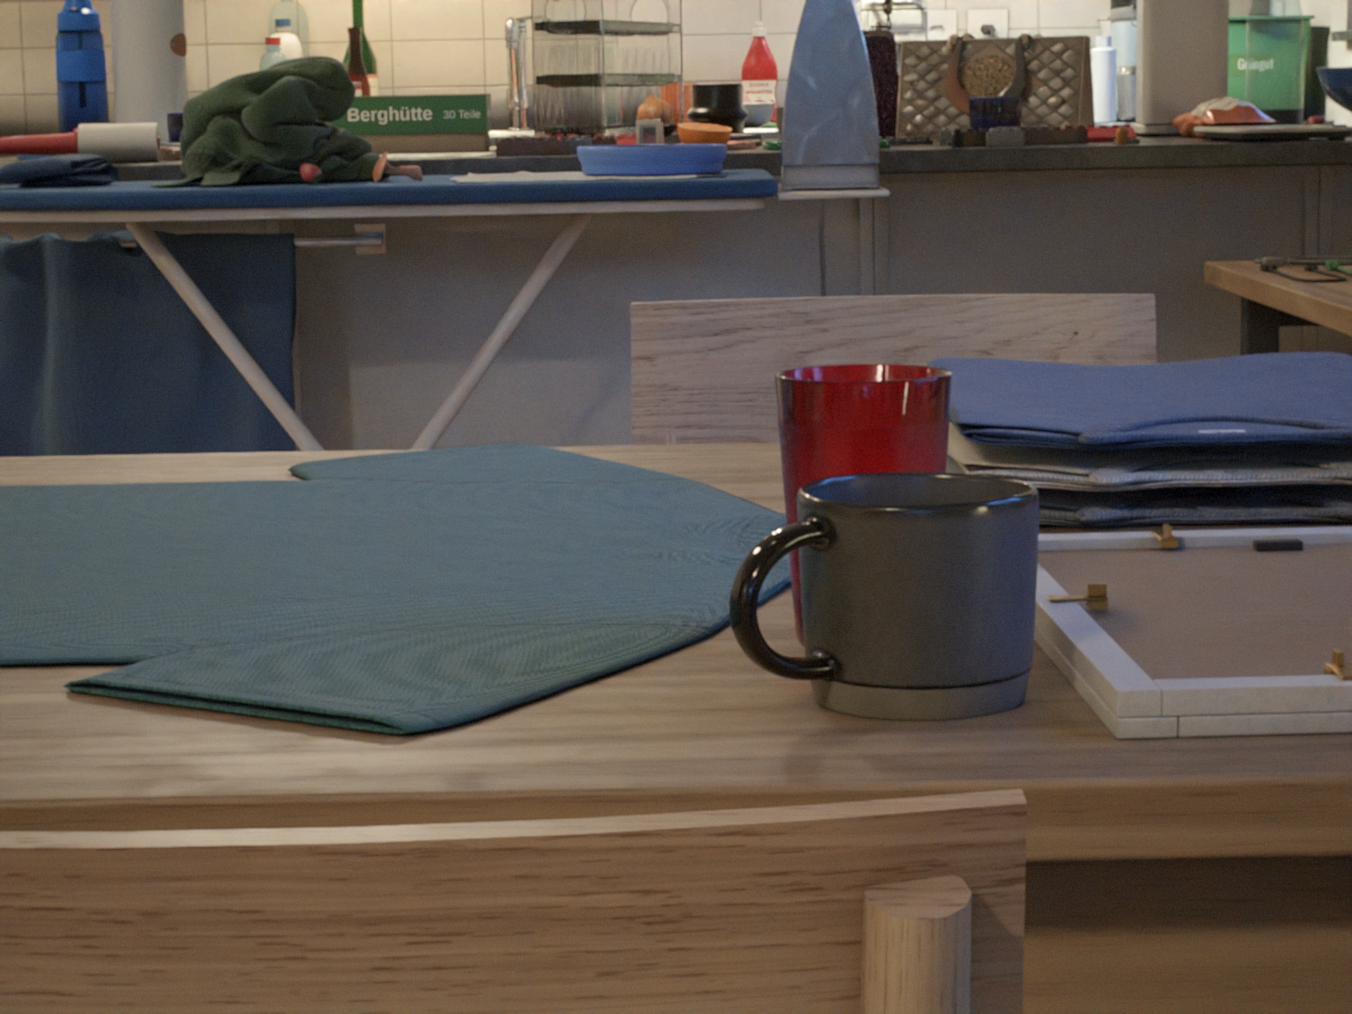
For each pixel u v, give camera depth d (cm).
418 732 99.4
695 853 60.4
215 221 370.8
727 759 94.5
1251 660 102.7
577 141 359.5
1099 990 95.9
